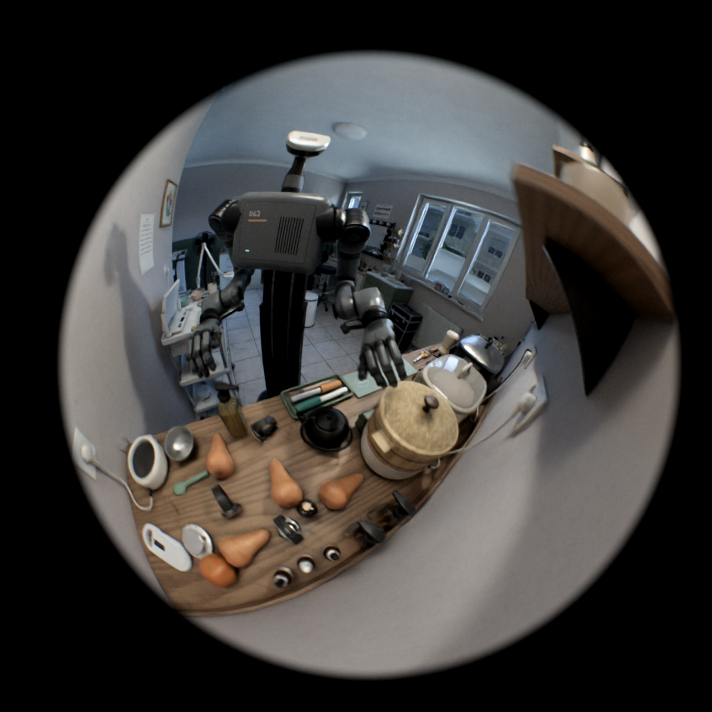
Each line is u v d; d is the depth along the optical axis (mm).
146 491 115
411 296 2581
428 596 57
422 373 567
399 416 339
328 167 2004
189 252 1771
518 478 132
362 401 597
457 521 161
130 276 193
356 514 324
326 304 3175
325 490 305
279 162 1627
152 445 188
